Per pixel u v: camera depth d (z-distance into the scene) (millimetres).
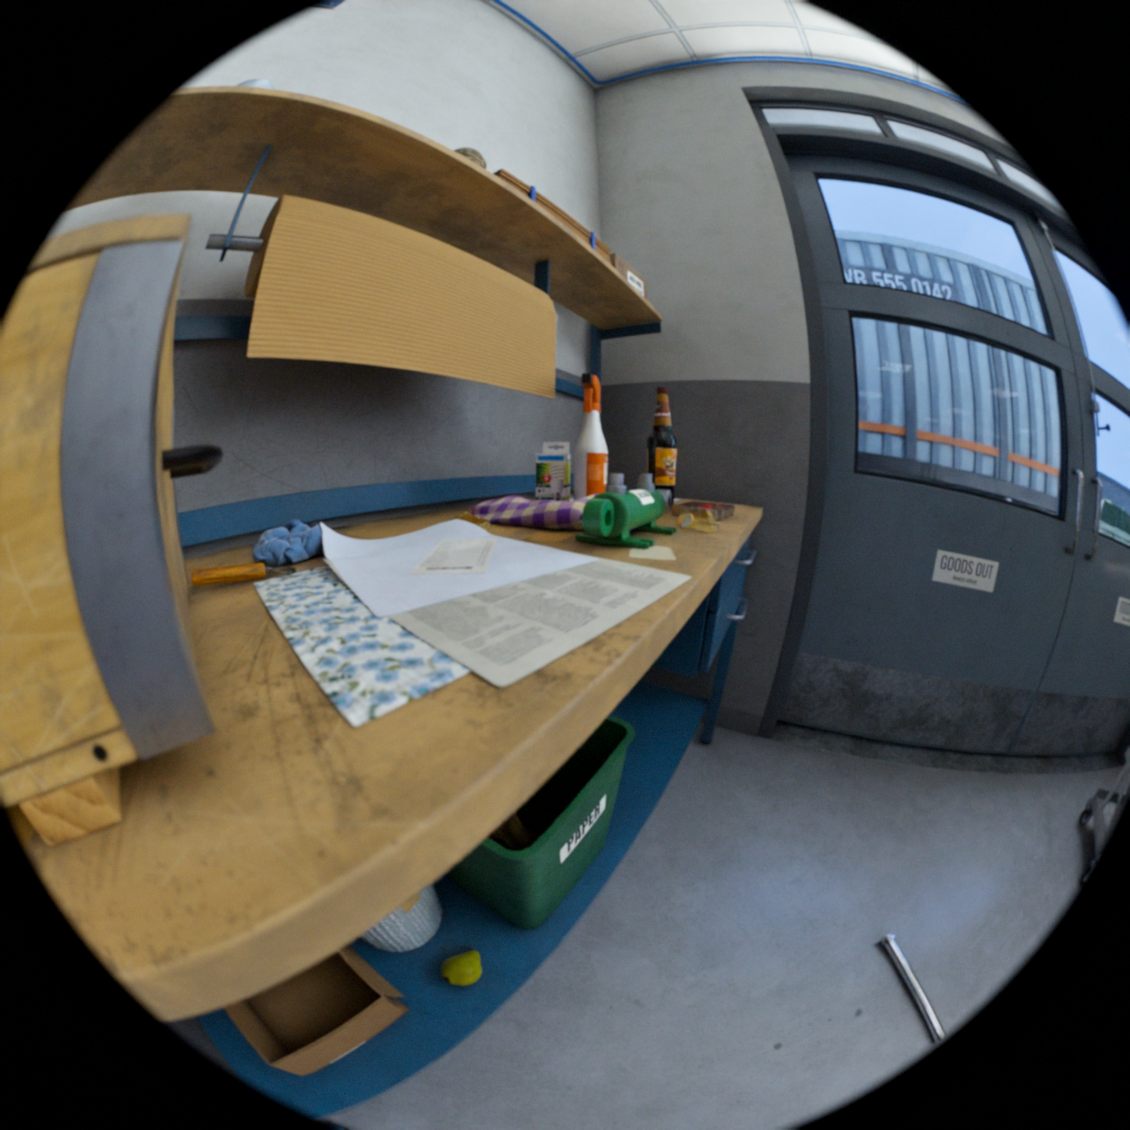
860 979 245
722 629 765
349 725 119
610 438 1341
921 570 900
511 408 937
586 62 591
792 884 607
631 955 504
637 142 883
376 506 625
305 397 498
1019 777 494
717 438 1127
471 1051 242
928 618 900
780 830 798
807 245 753
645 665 214
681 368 1132
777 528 1080
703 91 598
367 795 88
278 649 167
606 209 1078
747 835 809
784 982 337
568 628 210
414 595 254
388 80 258
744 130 638
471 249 611
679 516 709
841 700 1136
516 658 175
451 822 90
